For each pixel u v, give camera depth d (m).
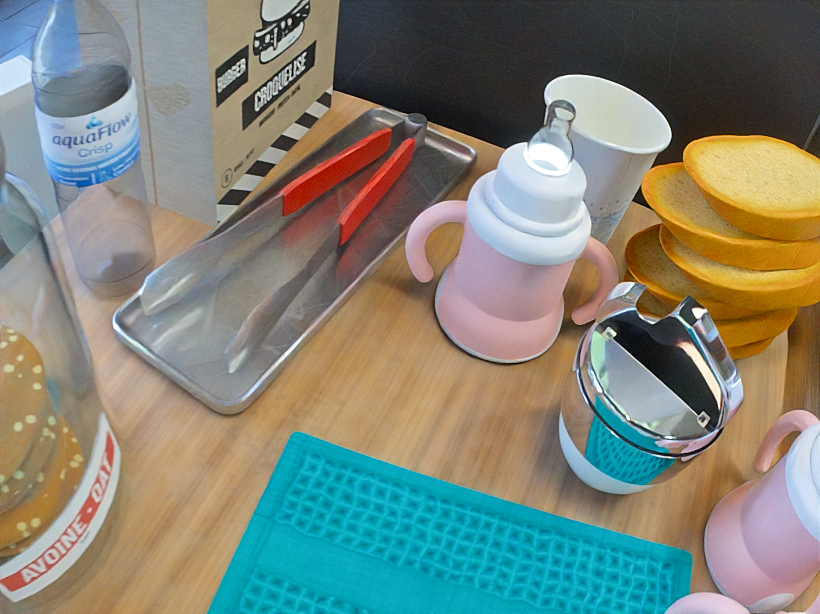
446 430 0.322
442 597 0.264
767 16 0.342
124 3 0.302
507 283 0.315
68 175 0.278
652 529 0.295
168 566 0.261
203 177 0.369
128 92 0.271
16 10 2.552
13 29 2.417
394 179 0.428
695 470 0.318
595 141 0.339
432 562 0.274
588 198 0.373
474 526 0.287
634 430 0.244
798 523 0.227
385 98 0.525
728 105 0.398
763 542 0.248
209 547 0.269
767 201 0.276
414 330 0.360
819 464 0.223
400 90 0.514
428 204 0.410
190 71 0.318
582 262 0.410
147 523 0.272
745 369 0.368
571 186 0.288
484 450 0.316
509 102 0.480
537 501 0.301
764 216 0.269
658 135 0.371
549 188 0.284
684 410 0.249
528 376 0.348
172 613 0.247
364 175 0.436
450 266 0.359
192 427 0.307
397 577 0.268
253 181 0.416
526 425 0.328
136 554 0.262
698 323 0.211
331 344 0.348
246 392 0.309
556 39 0.428
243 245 0.383
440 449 0.314
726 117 0.405
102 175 0.284
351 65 0.516
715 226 0.288
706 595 0.214
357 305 0.367
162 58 0.319
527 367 0.352
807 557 0.228
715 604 0.206
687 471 0.318
